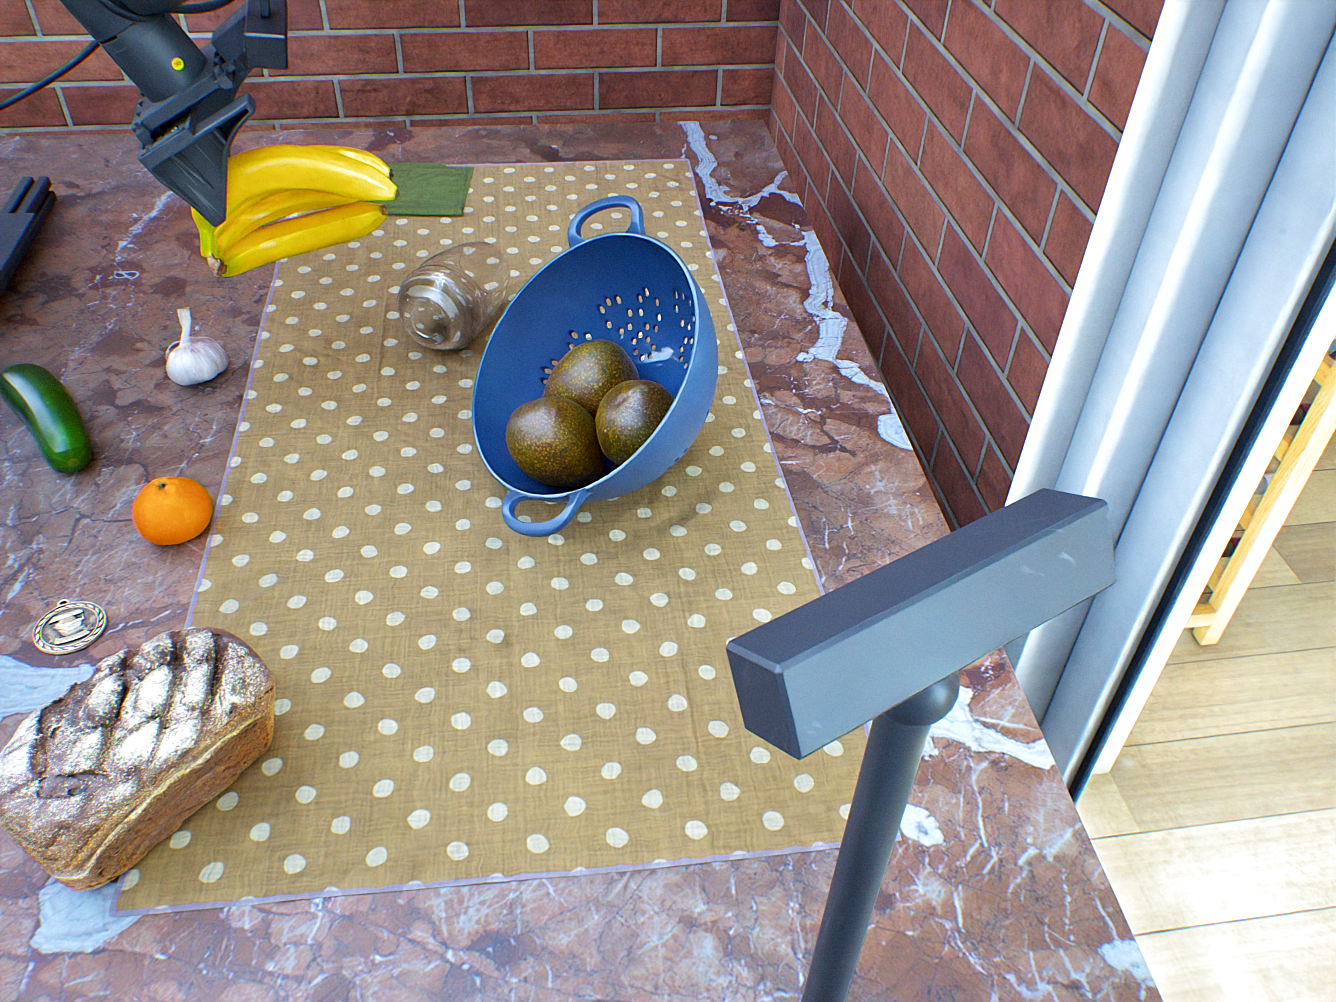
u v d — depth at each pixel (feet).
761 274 4.126
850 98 5.273
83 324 3.736
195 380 3.458
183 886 2.260
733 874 2.325
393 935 2.202
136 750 2.142
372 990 2.121
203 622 2.781
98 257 4.056
